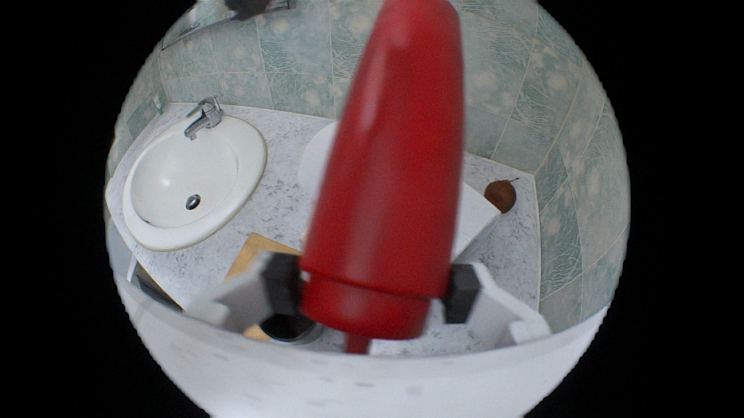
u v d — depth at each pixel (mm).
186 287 364
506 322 63
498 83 415
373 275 64
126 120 549
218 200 636
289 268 81
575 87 321
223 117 655
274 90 621
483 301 72
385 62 88
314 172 423
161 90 717
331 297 69
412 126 77
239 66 578
